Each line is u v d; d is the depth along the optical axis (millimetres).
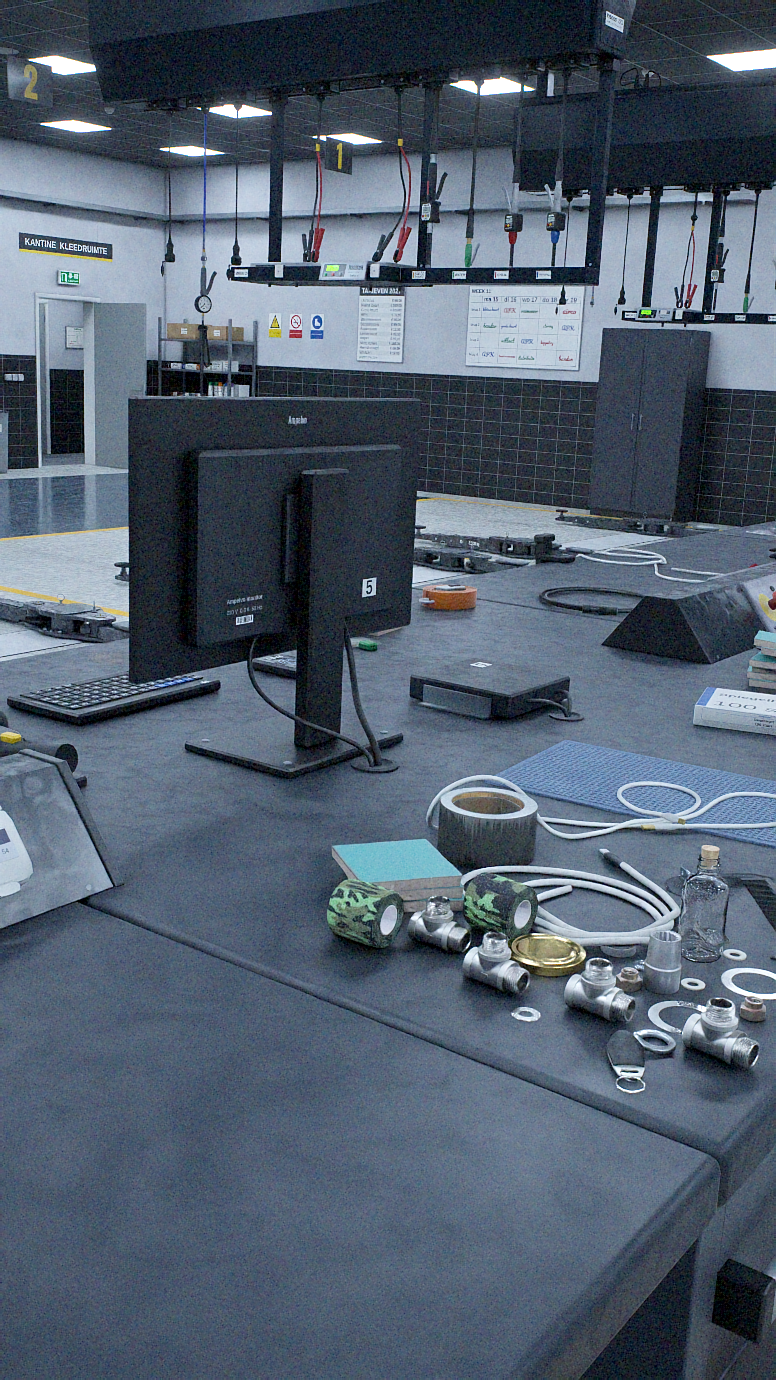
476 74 5988
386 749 1767
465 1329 710
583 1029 1039
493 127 13674
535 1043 1014
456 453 15818
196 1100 916
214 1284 736
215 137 15093
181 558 1552
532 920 1203
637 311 9625
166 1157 850
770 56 10129
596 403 14628
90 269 17107
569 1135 894
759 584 2683
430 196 6276
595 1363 976
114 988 1072
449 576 9739
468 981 1111
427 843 1330
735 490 13853
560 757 1756
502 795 1426
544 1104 931
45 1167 834
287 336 17053
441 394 15805
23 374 16556
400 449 1815
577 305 14560
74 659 2199
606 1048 998
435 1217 802
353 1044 1001
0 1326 697
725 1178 892
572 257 14516
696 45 9921
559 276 5892
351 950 1160
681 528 12637
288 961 1133
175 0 6692
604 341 13932
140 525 1491
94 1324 702
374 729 1816
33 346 16611
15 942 1146
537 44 5677
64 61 11427
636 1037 1014
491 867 1348
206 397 1541
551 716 1964
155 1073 948
